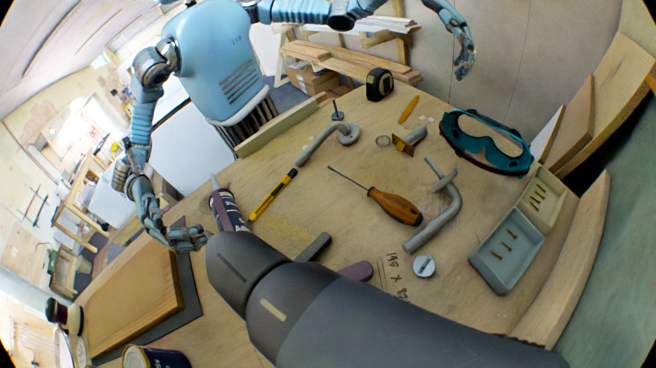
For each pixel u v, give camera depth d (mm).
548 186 244
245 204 401
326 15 522
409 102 470
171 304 272
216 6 393
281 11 514
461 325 58
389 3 1041
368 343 51
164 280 305
